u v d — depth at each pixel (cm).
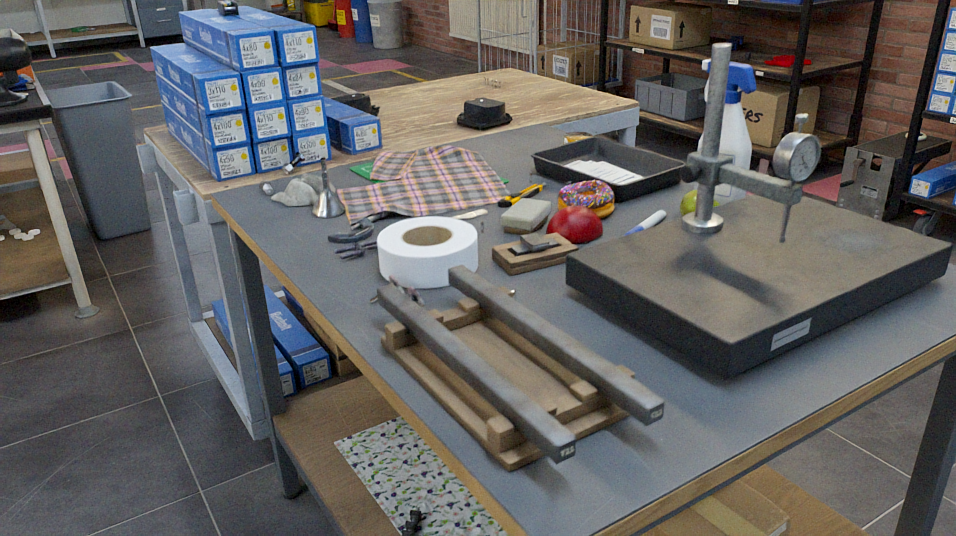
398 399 88.8
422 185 152.1
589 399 81.5
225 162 162.5
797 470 189.7
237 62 157.1
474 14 649.1
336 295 111.7
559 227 125.0
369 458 160.3
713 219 113.3
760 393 86.4
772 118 361.0
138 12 801.4
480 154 171.1
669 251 106.9
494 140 180.6
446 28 714.6
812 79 404.6
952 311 101.4
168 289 292.9
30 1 801.5
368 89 596.3
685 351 91.3
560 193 135.3
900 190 308.0
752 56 380.7
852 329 98.1
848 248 105.8
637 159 157.8
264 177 164.9
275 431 176.2
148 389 231.9
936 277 106.6
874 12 350.6
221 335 222.3
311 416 174.3
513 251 118.2
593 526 69.1
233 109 158.2
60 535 178.5
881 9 349.7
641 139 449.4
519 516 70.5
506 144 177.3
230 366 206.9
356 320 104.8
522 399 77.8
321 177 150.3
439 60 694.4
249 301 161.0
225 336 218.8
